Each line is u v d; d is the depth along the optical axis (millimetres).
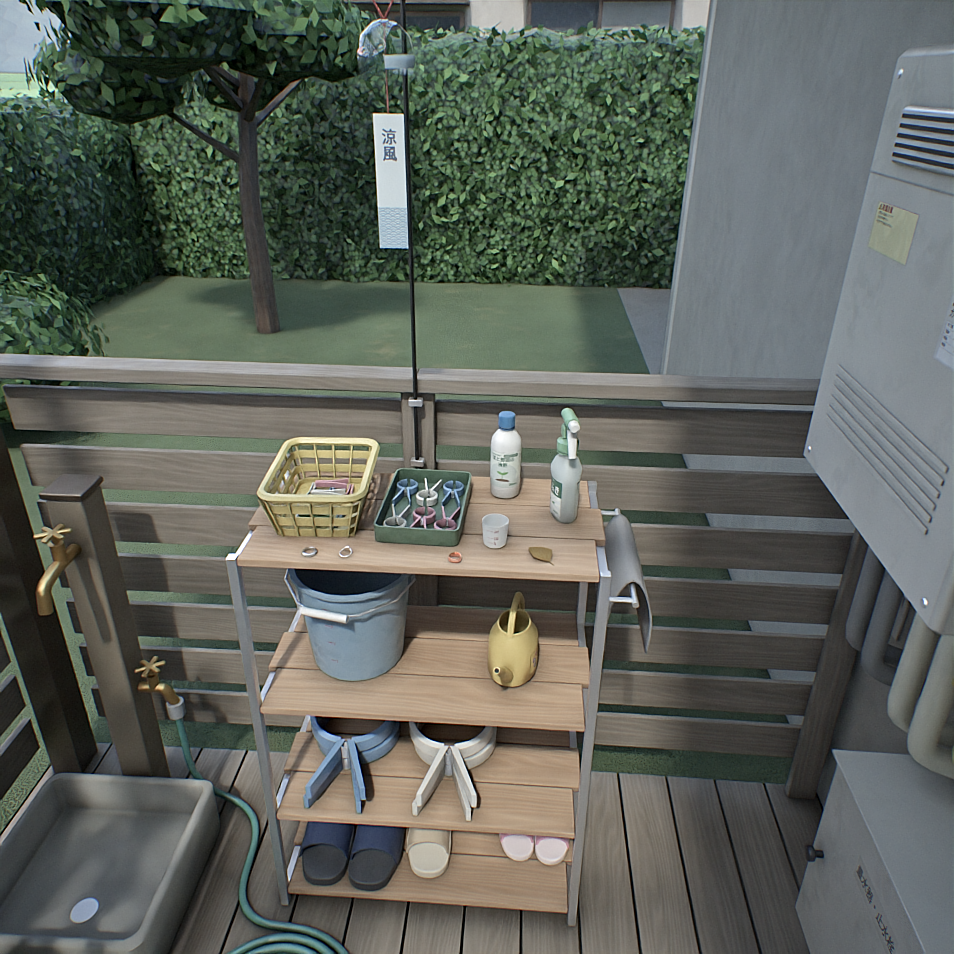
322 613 1331
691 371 3466
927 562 953
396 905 1644
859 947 1243
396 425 1538
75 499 1442
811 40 2158
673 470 1542
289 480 1402
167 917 1541
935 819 1215
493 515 1285
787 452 1504
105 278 5914
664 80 5777
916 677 1233
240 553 1258
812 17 2161
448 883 1631
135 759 1760
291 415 1544
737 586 1655
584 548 1275
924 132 986
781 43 2417
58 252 5292
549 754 1651
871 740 1635
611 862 1736
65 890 1636
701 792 1905
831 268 1937
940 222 958
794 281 2195
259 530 1319
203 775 1942
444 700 1406
